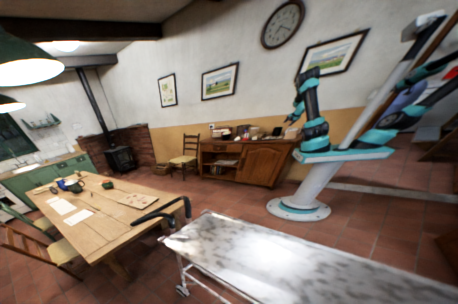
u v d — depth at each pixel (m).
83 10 1.396
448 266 1.075
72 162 3.120
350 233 1.420
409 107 0.984
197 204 2.264
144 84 2.632
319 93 1.529
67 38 1.535
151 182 3.236
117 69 2.761
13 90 2.559
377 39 1.179
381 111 1.376
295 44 1.423
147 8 1.581
